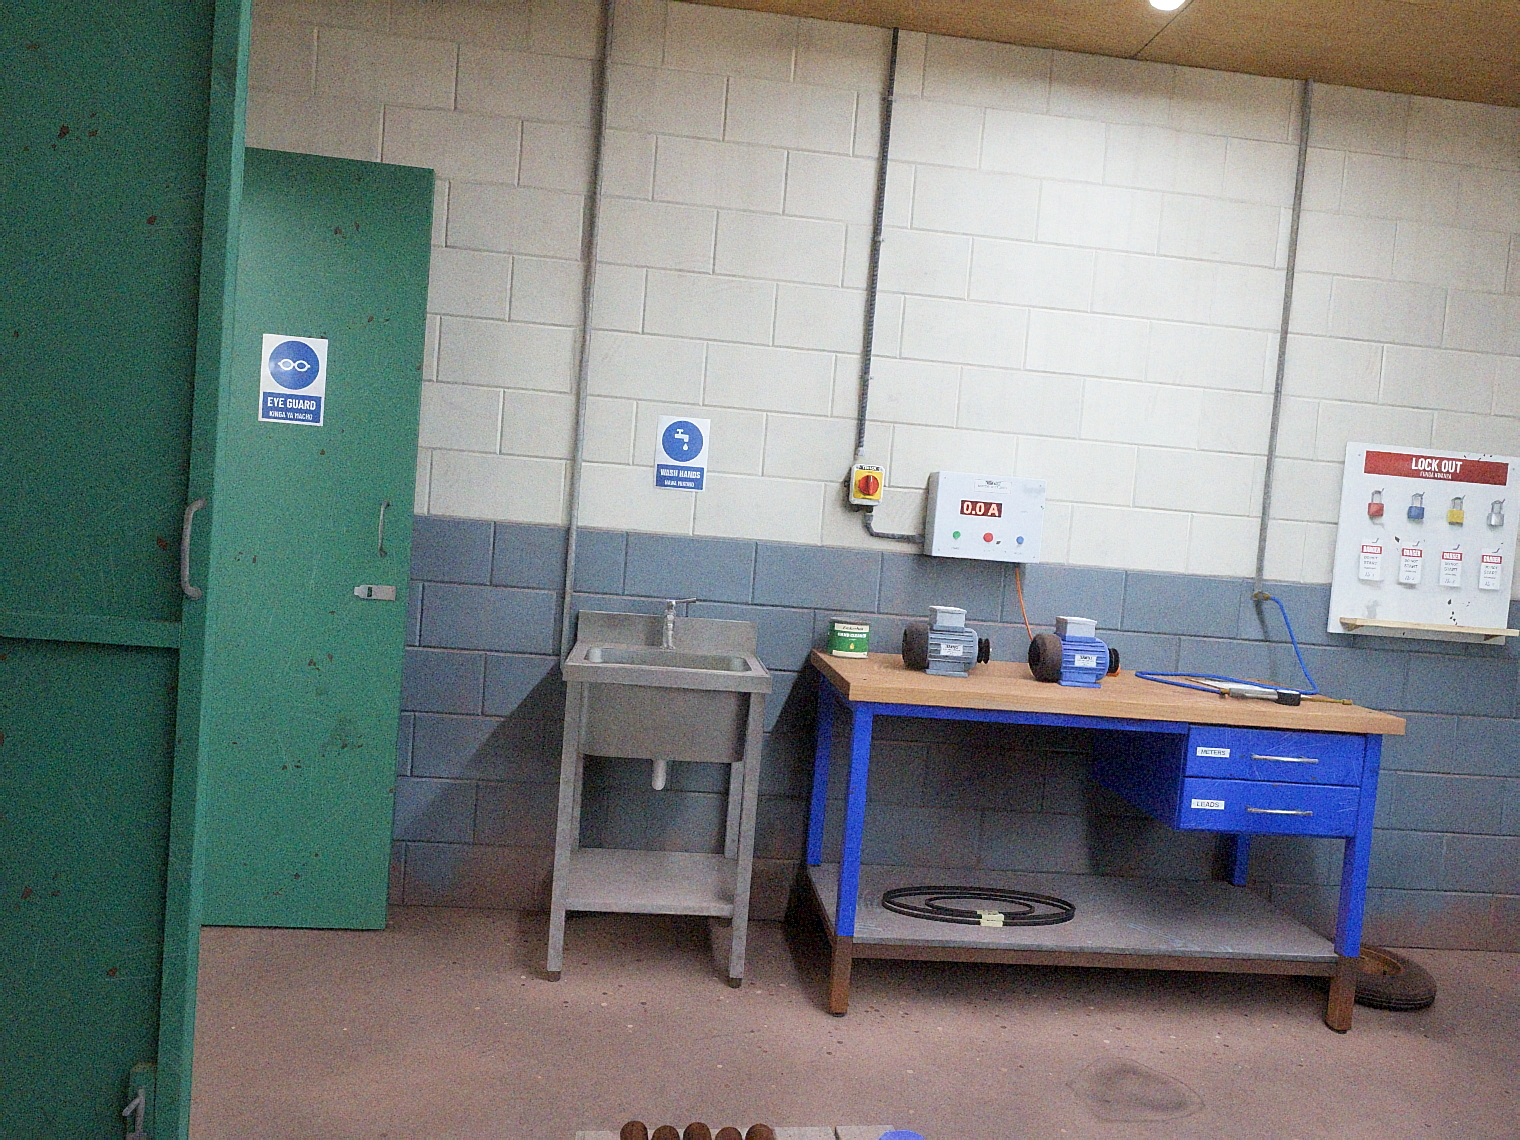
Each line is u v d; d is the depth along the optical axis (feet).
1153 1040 8.962
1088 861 11.194
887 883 10.334
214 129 5.255
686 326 10.495
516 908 10.651
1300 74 10.836
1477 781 11.565
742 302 10.535
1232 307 11.011
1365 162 11.059
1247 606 11.205
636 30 10.297
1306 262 11.058
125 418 5.408
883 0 9.997
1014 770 11.063
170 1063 5.481
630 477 10.525
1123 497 11.015
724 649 10.618
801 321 10.599
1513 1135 7.902
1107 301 10.883
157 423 5.419
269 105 10.020
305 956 9.265
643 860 10.338
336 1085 7.324
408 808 10.498
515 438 10.398
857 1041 8.535
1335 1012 9.372
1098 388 10.925
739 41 10.393
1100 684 9.487
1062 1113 7.708
